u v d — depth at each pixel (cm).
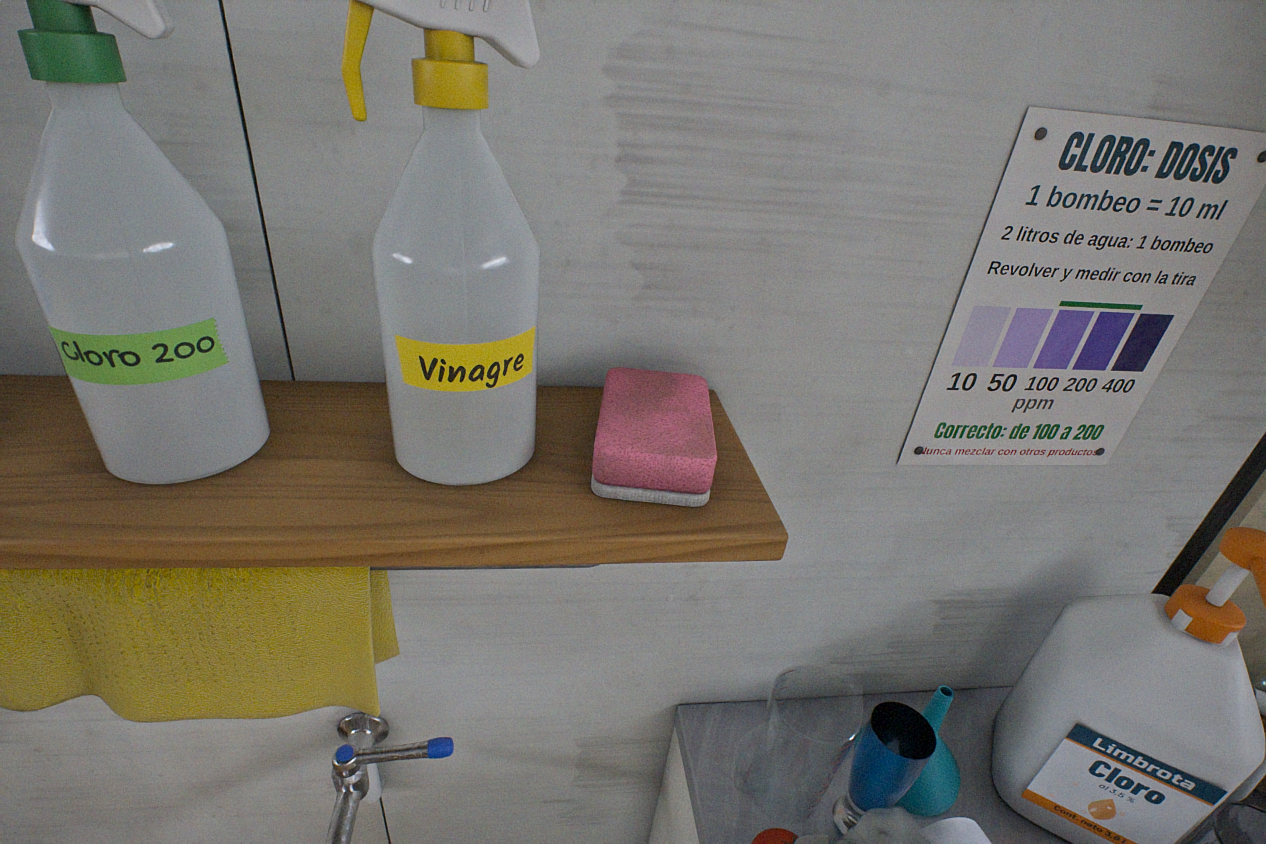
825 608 63.5
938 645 68.8
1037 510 59.5
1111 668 52.5
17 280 39.2
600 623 61.1
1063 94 40.1
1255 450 67.4
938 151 41.1
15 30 32.7
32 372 42.4
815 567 60.2
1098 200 43.9
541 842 81.8
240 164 37.2
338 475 35.5
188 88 35.0
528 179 39.4
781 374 48.7
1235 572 48.9
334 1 33.6
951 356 49.3
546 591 58.1
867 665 69.3
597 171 39.6
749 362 47.9
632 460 34.2
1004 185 42.6
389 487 35.0
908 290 46.1
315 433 38.9
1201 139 42.4
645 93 37.6
